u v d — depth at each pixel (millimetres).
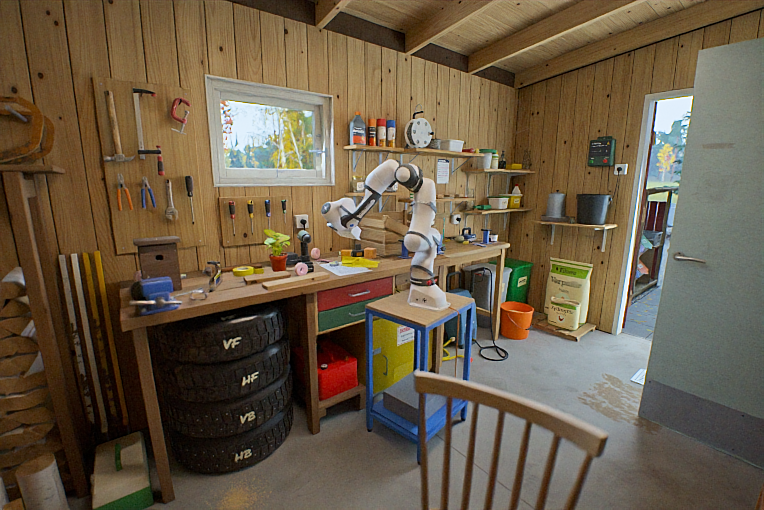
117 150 1575
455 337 2875
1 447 1281
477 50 2909
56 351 1340
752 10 2152
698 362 1729
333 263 2065
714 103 1559
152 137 1690
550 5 2277
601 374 2455
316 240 2375
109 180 1613
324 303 1778
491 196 3425
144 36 1612
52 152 1481
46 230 1492
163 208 1772
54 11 1403
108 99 1522
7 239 1435
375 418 1836
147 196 1719
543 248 3547
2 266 1438
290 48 2049
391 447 1781
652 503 1430
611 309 3099
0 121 1362
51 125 1428
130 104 1613
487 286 3150
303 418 2004
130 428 1851
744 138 1494
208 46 1785
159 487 1519
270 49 1979
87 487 1455
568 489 1515
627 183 2877
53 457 1300
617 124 2877
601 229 3086
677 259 1746
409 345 2261
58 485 1295
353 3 2145
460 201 3245
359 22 2305
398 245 2312
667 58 2547
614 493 1486
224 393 1502
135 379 1830
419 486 1544
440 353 2550
